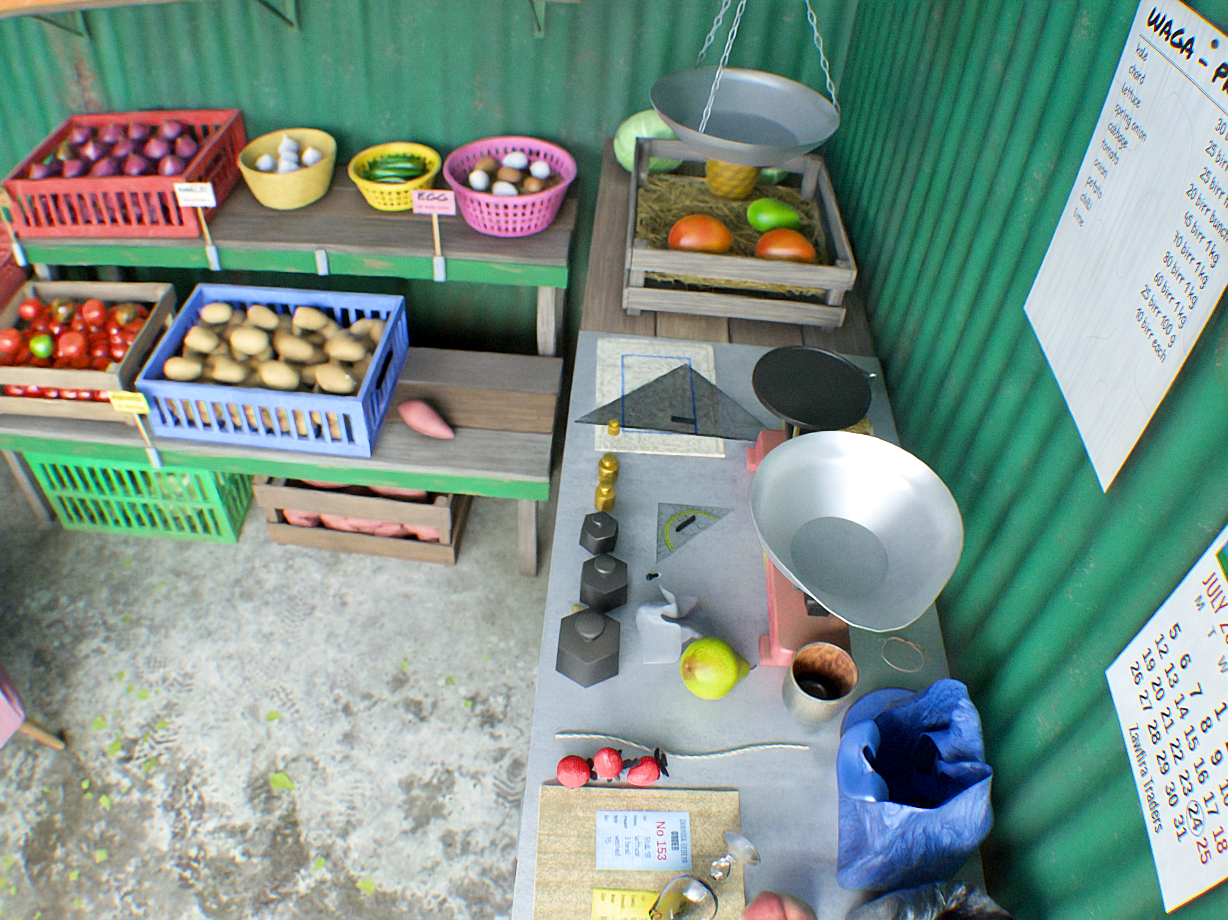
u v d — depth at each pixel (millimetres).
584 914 877
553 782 990
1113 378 799
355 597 2081
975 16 1193
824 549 1019
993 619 1036
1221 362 632
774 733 1052
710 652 1042
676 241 1564
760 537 926
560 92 2055
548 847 928
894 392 1538
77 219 1950
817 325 1595
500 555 2204
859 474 1051
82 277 2382
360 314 2577
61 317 1891
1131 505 758
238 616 2011
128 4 1611
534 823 952
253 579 2089
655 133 1874
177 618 1987
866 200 1778
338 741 1816
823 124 1169
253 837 1641
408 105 2087
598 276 1690
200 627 1977
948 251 1282
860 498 1051
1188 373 688
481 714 1895
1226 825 547
